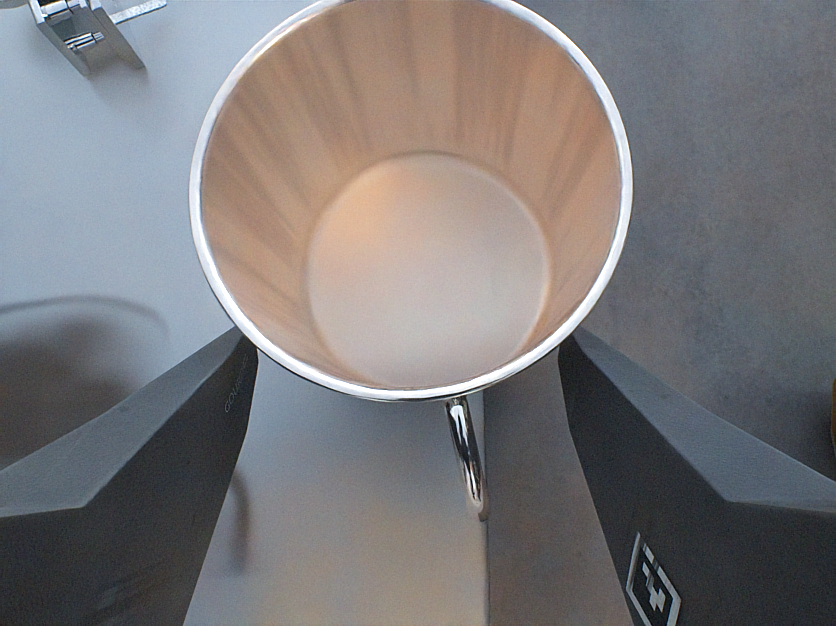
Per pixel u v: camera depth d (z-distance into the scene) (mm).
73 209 179
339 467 166
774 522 66
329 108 143
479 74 136
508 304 170
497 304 170
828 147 182
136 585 84
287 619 159
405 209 177
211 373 102
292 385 170
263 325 112
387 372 169
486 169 176
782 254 176
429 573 162
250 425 168
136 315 173
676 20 189
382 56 133
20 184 180
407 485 166
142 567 85
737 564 72
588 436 112
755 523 69
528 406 167
